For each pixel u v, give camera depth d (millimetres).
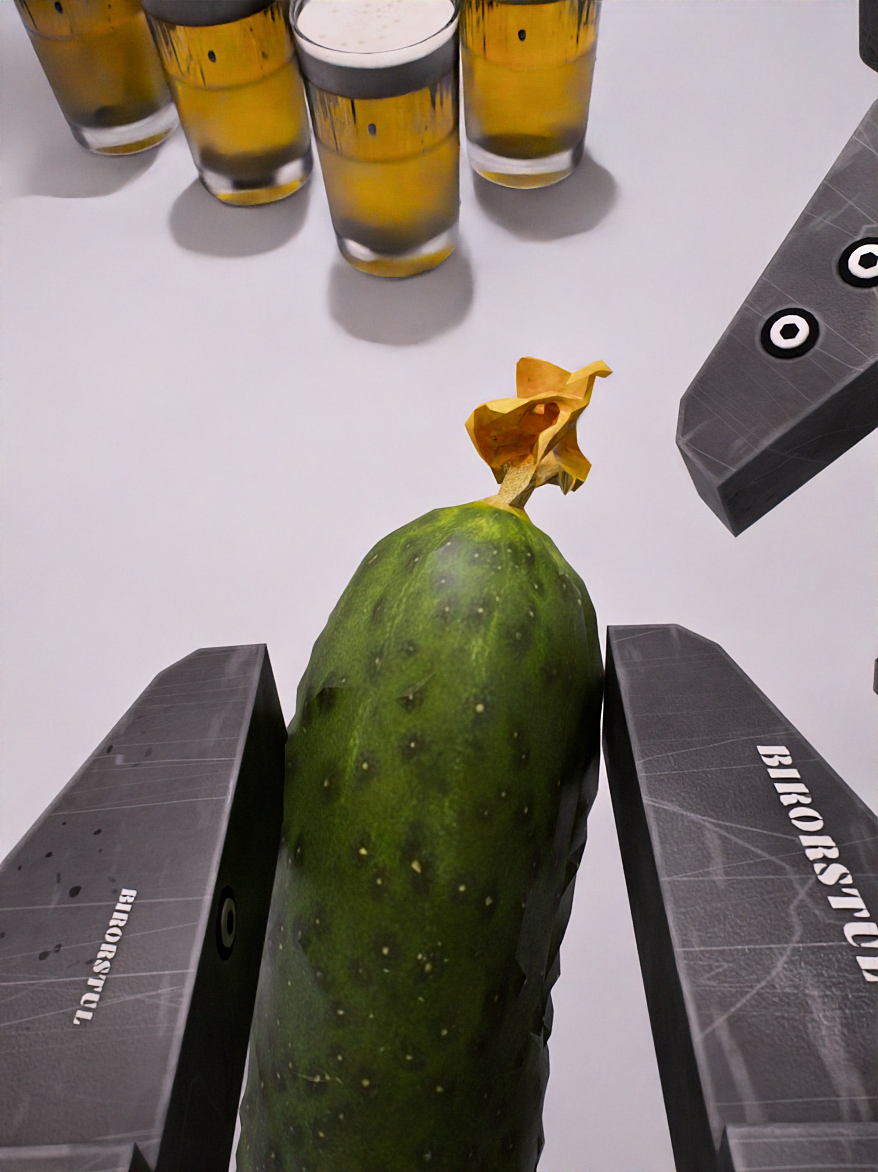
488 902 133
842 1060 91
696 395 150
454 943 133
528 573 138
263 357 506
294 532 449
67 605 435
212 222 562
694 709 127
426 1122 136
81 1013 99
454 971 134
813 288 147
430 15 443
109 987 102
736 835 111
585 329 505
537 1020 149
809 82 603
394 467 465
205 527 453
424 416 481
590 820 374
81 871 114
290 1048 140
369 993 133
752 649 407
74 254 554
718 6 650
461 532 140
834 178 151
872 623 411
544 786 137
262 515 455
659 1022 113
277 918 145
